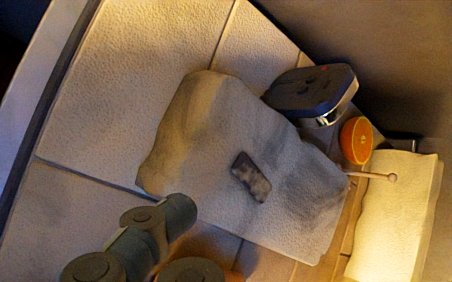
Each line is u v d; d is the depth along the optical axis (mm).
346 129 447
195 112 242
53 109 223
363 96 547
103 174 250
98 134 245
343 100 287
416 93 469
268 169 280
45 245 222
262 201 270
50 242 224
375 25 359
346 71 297
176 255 300
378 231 496
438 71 394
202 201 236
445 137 576
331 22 386
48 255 224
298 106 295
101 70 242
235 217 259
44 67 268
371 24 360
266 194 272
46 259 223
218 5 310
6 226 206
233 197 256
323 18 384
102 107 245
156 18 268
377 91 511
